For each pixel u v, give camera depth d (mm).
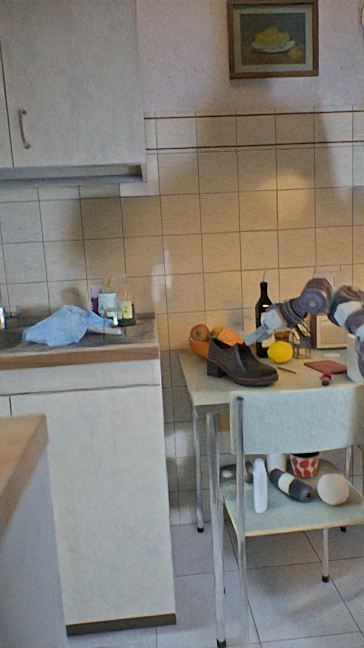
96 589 1229
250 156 1660
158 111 1619
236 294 1730
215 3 1583
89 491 1187
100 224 1654
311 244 1724
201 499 1770
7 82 1258
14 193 1615
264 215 1695
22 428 505
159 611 1254
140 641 1289
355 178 1701
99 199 1641
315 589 1451
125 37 1265
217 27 1594
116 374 1167
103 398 1154
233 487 1267
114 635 1315
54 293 1677
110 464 1181
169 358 1747
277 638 1273
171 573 1240
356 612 1350
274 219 1700
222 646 1247
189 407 1781
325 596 1419
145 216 1662
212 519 1197
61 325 1303
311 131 1664
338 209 1713
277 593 1443
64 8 1243
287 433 999
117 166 1345
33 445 480
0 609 341
